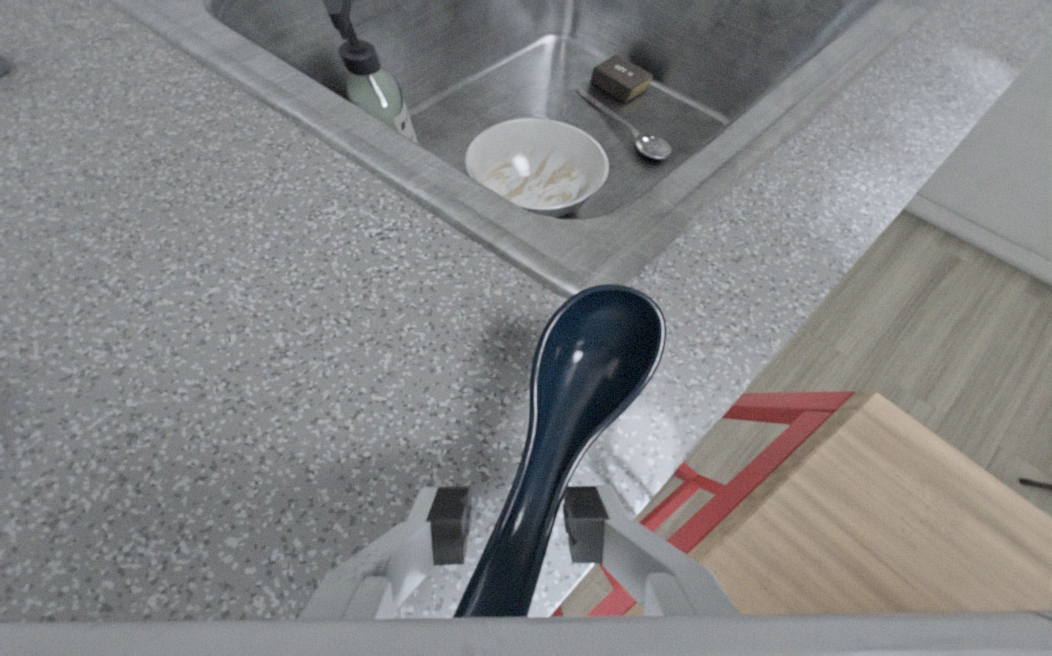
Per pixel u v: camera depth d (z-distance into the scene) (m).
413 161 0.197
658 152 0.426
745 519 0.232
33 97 0.202
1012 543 0.234
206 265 0.173
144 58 0.216
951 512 0.239
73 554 0.131
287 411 0.152
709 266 0.186
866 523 0.234
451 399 0.157
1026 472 1.041
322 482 0.143
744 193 0.204
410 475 0.146
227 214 0.183
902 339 1.165
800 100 0.228
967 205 1.227
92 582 0.129
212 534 0.136
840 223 0.200
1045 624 0.051
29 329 0.158
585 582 0.895
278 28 0.283
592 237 0.186
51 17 0.224
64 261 0.170
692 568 0.068
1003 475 1.035
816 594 0.219
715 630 0.051
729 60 0.401
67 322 0.160
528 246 0.182
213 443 0.146
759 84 0.401
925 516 0.237
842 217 0.201
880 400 0.263
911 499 0.240
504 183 0.393
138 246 0.174
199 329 0.162
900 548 0.230
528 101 0.448
